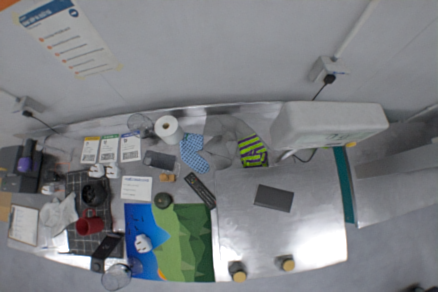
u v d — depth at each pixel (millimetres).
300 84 658
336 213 530
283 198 551
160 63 514
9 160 571
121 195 662
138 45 425
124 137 742
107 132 758
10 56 323
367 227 1274
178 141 709
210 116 735
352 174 715
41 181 696
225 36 426
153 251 588
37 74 428
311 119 234
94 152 728
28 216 633
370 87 636
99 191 616
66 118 775
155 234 610
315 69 525
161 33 396
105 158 716
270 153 690
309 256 552
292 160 676
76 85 540
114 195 664
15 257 1275
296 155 681
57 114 717
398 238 1192
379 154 735
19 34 274
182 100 758
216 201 575
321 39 414
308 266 539
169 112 703
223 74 598
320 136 257
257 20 371
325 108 239
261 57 512
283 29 395
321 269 1200
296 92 720
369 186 689
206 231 609
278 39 432
